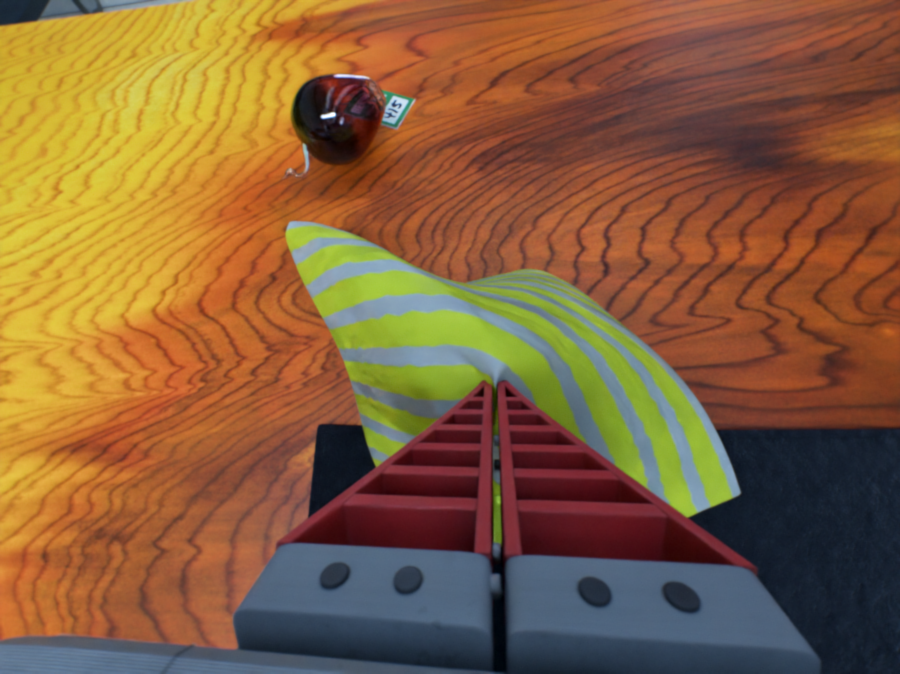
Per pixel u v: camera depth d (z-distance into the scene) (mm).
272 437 316
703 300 322
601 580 55
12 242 403
